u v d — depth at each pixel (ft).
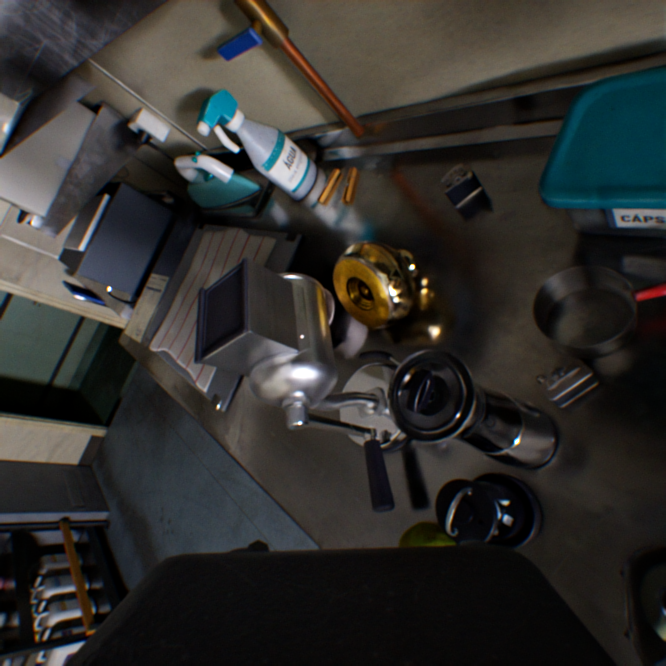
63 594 7.212
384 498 1.330
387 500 1.328
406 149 2.121
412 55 1.647
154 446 8.693
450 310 1.612
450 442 1.424
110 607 6.726
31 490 8.527
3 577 6.982
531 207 1.535
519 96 1.526
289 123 2.596
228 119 2.177
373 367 1.656
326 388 1.220
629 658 0.955
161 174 5.231
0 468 8.805
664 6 1.115
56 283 9.051
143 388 10.070
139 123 3.350
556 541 1.125
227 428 2.311
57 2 1.245
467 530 0.963
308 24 1.721
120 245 4.201
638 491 1.048
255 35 1.604
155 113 3.372
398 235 1.949
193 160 2.912
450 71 1.646
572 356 1.255
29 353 12.176
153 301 3.735
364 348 1.840
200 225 3.559
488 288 1.535
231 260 2.934
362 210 2.196
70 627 6.805
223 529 6.346
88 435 10.331
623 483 1.074
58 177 3.729
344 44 1.745
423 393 0.757
